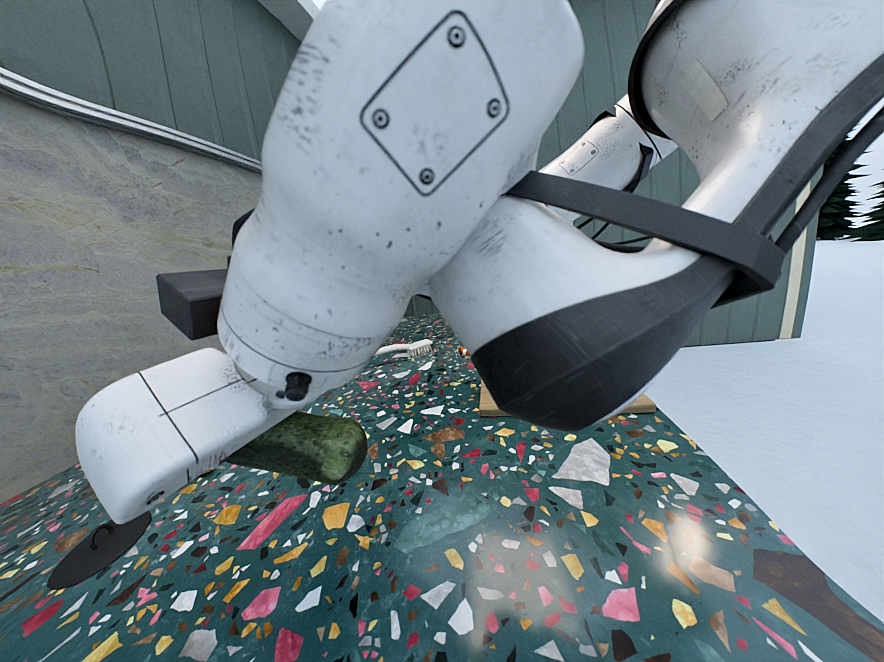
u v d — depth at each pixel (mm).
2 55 486
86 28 599
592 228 1922
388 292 94
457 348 826
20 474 380
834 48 70
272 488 345
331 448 186
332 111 53
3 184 380
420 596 196
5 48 490
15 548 264
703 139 119
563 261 96
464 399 506
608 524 223
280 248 77
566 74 60
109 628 177
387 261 78
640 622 149
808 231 1448
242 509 313
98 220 540
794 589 136
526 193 113
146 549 258
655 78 133
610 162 309
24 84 388
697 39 99
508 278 102
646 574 176
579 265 94
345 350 104
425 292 147
